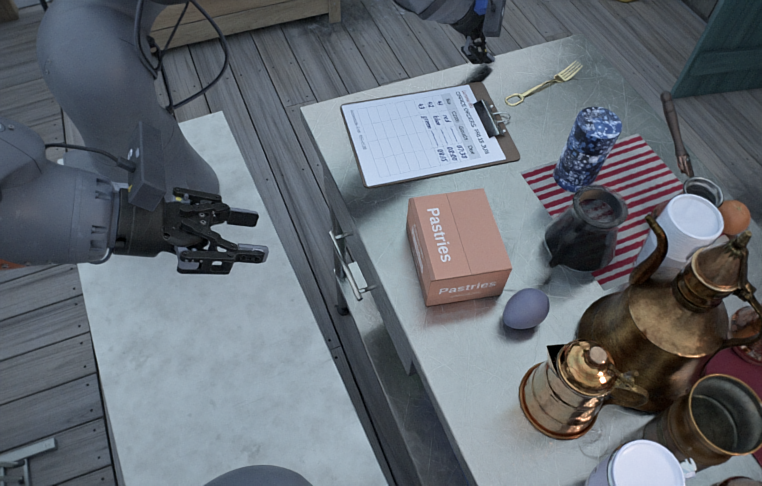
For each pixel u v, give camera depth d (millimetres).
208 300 1054
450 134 1115
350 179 1047
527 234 993
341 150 1087
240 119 2314
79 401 1651
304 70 2494
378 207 1014
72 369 1704
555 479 768
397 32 2667
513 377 846
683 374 767
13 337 1751
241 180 1216
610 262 966
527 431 803
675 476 638
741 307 927
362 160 1069
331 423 937
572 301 922
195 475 884
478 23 1128
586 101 1188
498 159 1083
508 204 1029
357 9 2753
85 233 568
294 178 2153
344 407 952
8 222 520
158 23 2353
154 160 581
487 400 825
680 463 649
